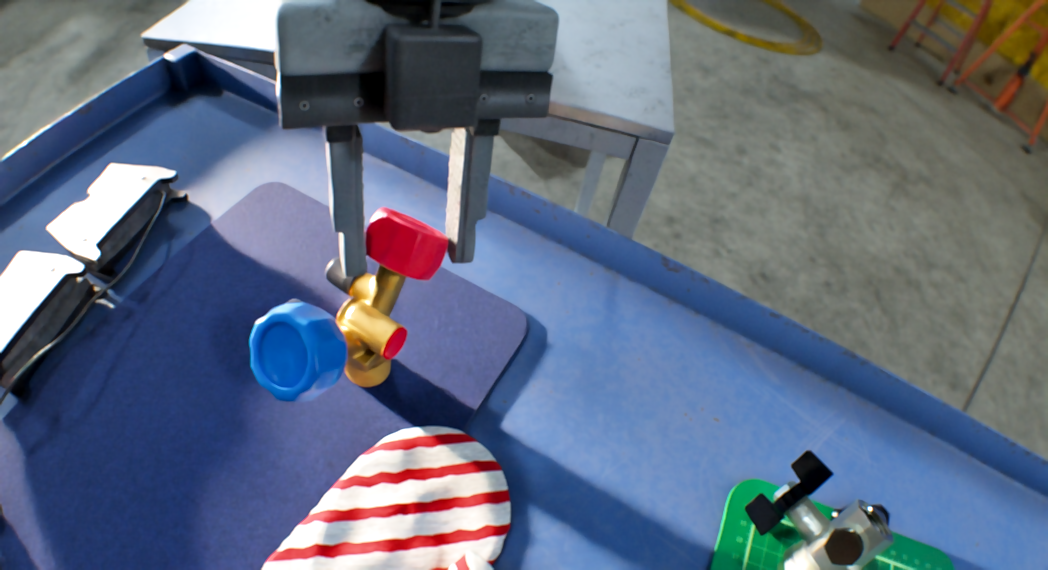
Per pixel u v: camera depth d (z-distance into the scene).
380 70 0.190
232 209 0.359
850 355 0.309
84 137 0.388
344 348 0.224
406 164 0.401
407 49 0.168
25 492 0.213
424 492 0.255
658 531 0.260
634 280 0.364
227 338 0.295
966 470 0.296
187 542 0.220
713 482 0.280
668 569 0.247
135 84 0.414
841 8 3.801
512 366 0.313
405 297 0.331
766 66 2.638
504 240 0.376
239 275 0.324
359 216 0.237
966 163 2.427
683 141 2.015
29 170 0.349
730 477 0.283
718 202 1.804
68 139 0.373
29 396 0.243
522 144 1.856
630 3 0.656
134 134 0.404
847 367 0.316
